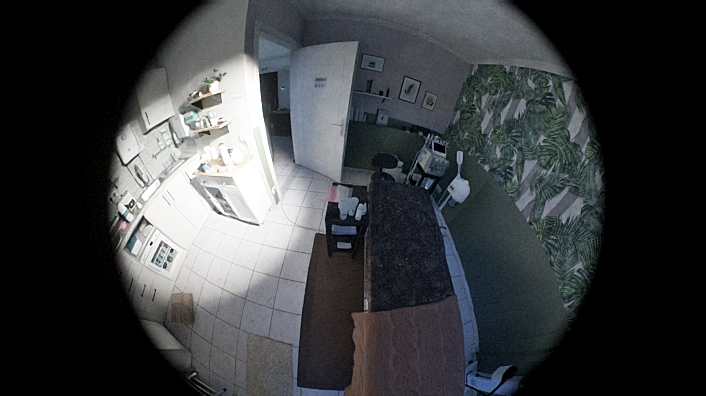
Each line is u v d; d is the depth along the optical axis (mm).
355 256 1402
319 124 1707
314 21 779
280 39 642
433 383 219
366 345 438
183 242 738
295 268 1187
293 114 1759
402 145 2194
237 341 482
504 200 916
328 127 1682
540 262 387
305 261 1265
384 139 2122
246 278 957
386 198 1133
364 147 2248
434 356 356
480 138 1236
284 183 2033
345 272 1256
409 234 957
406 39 988
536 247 469
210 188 1009
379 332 482
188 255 789
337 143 1790
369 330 497
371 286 685
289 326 772
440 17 418
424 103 1697
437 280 730
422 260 838
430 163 1403
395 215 1041
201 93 437
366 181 2401
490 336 524
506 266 745
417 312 570
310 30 884
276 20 417
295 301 956
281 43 743
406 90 1581
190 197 891
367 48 1150
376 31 942
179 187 706
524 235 628
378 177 1649
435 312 561
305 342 697
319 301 1003
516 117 645
